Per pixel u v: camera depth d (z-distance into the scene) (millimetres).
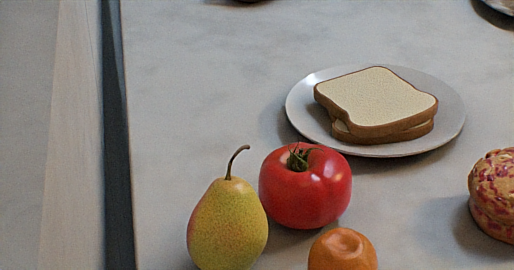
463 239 779
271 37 1135
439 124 926
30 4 622
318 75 1007
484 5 1212
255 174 869
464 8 1204
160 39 1133
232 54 1094
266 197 770
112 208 1047
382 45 1111
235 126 947
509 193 758
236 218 697
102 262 784
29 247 392
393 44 1113
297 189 751
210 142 921
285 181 755
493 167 787
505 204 754
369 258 703
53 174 475
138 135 934
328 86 956
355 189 846
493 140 917
